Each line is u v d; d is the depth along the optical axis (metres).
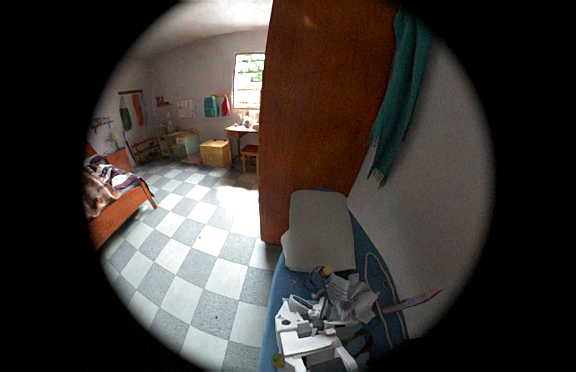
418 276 0.186
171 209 1.195
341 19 0.260
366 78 0.383
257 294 0.727
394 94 0.290
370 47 0.306
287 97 0.467
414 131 0.287
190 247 0.909
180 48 1.268
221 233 1.125
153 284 0.515
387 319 0.140
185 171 1.914
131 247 0.645
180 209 1.235
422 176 0.256
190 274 0.714
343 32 0.292
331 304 0.185
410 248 0.247
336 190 0.695
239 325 0.511
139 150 1.750
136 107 1.423
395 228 0.329
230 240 1.083
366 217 0.516
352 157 0.581
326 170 0.634
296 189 0.714
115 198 0.589
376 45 0.295
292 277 0.235
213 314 0.527
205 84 1.729
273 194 0.748
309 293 0.207
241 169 2.220
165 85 1.652
